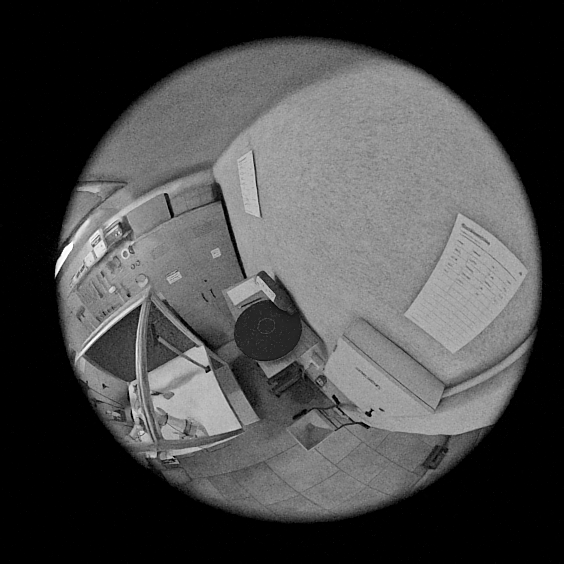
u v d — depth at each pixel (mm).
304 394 1220
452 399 110
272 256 656
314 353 843
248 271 1366
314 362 747
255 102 161
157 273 843
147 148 128
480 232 68
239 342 542
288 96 143
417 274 185
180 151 305
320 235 340
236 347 1838
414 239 166
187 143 267
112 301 673
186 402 627
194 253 1033
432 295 164
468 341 108
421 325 196
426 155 86
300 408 1219
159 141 140
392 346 266
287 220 424
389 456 499
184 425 358
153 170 321
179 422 351
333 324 482
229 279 1423
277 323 619
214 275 1278
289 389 1410
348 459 624
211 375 868
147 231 665
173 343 863
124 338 467
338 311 420
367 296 299
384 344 274
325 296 441
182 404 599
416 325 211
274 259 652
